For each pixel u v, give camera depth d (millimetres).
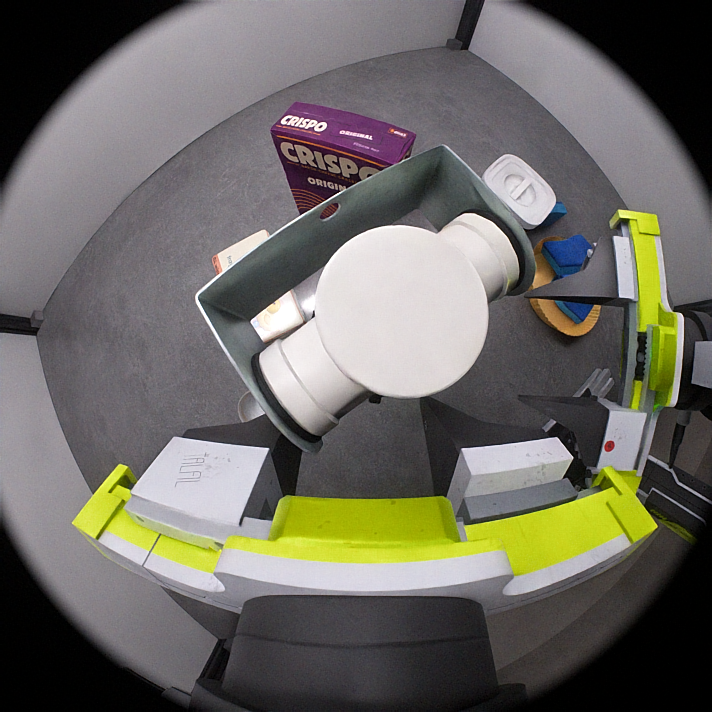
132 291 444
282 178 446
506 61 405
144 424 435
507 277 87
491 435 81
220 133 453
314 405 80
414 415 431
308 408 80
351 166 252
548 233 437
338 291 81
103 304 444
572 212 438
